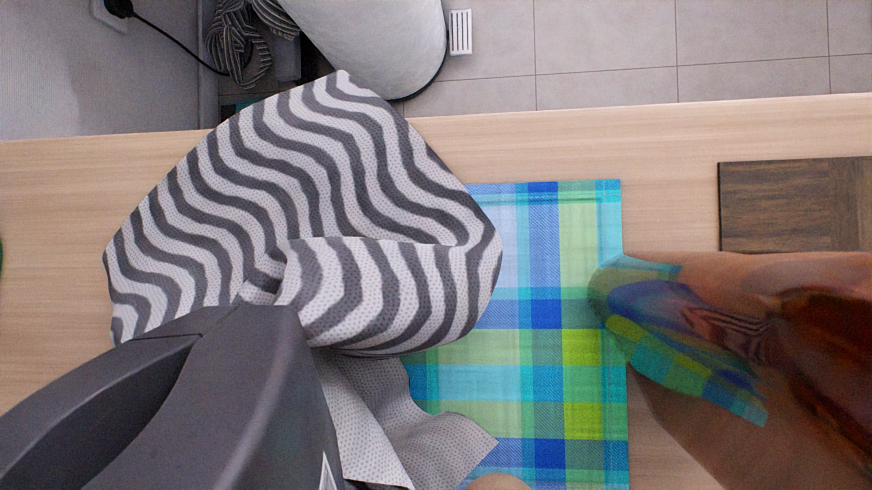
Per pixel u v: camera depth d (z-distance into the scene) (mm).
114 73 913
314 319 163
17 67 724
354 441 190
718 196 232
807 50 1076
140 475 83
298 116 261
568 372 237
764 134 230
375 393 242
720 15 1100
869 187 222
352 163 251
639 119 237
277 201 255
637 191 237
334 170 252
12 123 715
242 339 122
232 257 255
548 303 238
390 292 181
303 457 110
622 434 233
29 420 98
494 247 221
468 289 202
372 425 201
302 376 121
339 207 251
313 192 253
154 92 1021
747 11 1093
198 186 264
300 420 111
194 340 125
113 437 109
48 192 276
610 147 239
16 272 278
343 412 189
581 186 237
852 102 226
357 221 249
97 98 871
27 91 739
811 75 1074
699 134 234
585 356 236
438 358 244
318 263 180
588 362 235
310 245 189
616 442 233
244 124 262
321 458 125
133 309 244
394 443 234
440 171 245
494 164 246
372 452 194
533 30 1150
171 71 1078
